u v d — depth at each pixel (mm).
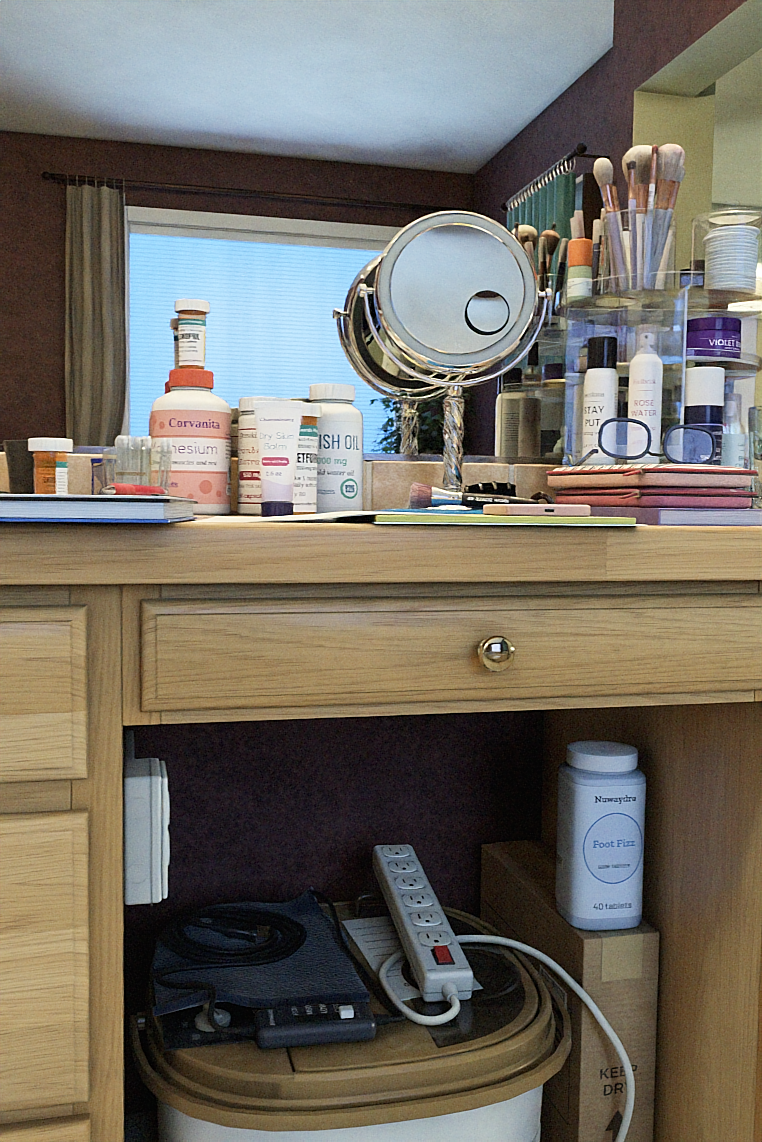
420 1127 960
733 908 1041
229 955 1144
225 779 1408
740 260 1258
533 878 1337
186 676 810
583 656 890
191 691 811
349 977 1101
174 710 818
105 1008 831
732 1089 1044
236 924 1185
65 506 727
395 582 831
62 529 764
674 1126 1155
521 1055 999
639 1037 1177
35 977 798
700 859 1101
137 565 778
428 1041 992
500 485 1243
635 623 899
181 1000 1022
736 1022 1037
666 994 1171
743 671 928
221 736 1403
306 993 1063
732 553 898
